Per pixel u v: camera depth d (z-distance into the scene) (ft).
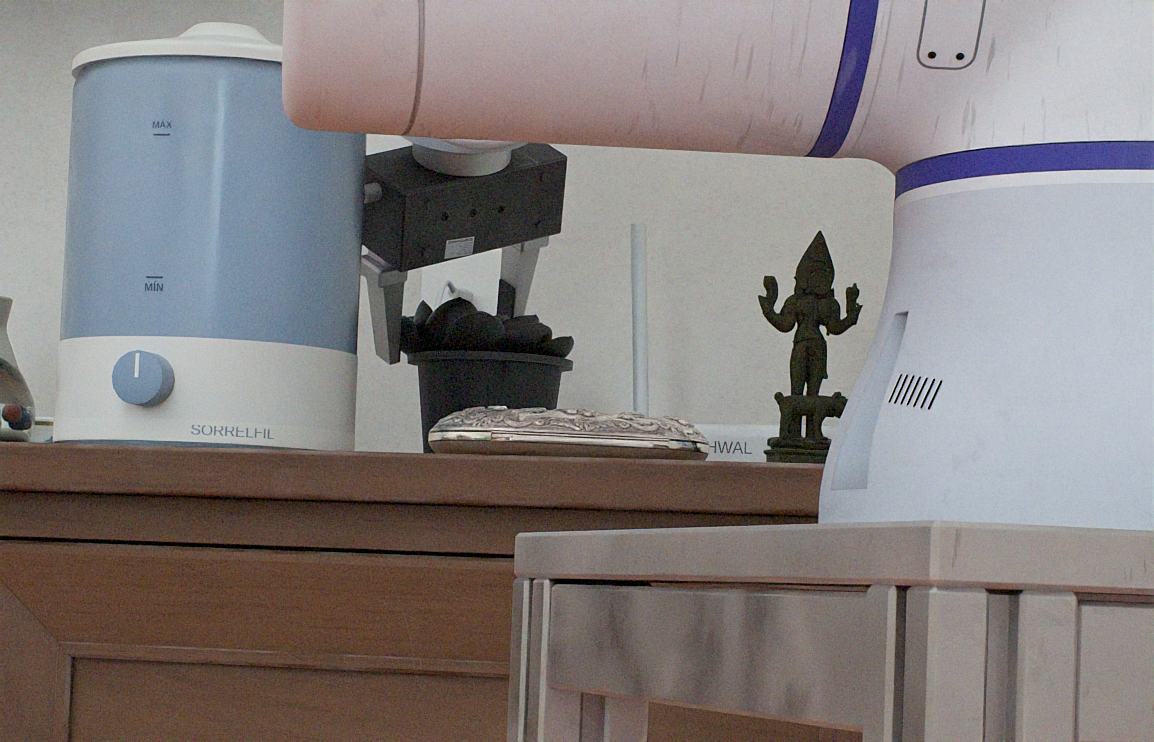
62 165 6.878
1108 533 2.303
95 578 4.866
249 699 4.819
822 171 6.415
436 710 4.737
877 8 2.756
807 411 4.943
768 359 6.412
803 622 2.518
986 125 2.815
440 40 2.760
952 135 2.845
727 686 2.686
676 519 4.609
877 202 6.378
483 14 2.742
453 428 4.846
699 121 2.865
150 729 4.859
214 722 4.832
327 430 5.206
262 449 4.730
